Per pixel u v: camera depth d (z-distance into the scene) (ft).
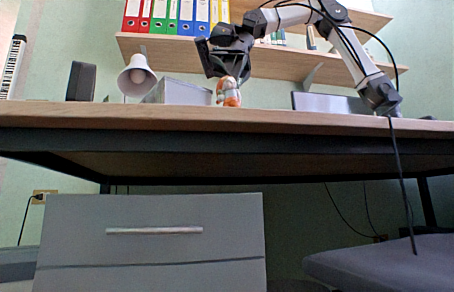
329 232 4.279
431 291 0.798
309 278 3.985
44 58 4.029
